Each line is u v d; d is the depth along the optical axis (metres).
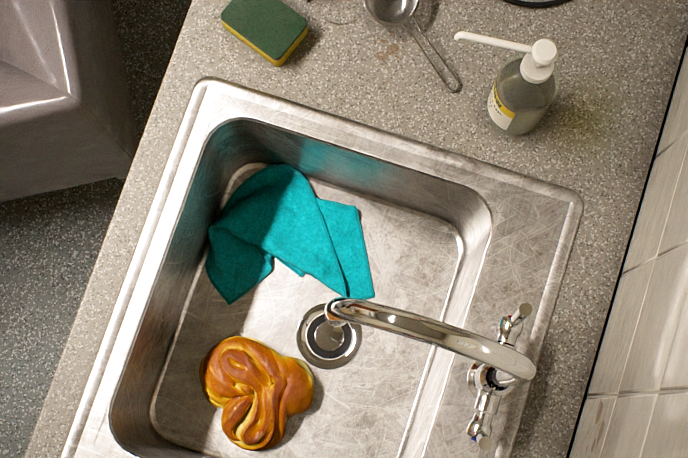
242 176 1.516
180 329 1.481
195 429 1.458
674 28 1.367
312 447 1.452
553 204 1.328
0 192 1.880
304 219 1.496
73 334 1.312
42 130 1.607
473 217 1.404
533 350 1.297
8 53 1.627
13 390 2.204
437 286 1.486
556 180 1.336
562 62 1.361
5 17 1.615
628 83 1.356
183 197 1.336
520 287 1.312
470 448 1.280
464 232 1.475
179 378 1.470
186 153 1.345
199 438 1.456
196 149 1.346
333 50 1.368
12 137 1.605
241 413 1.415
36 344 2.220
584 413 1.268
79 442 1.287
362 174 1.422
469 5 1.376
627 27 1.368
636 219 1.362
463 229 1.473
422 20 1.373
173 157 1.343
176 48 1.371
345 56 1.366
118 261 1.326
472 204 1.374
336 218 1.496
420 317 0.954
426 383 1.450
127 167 1.907
